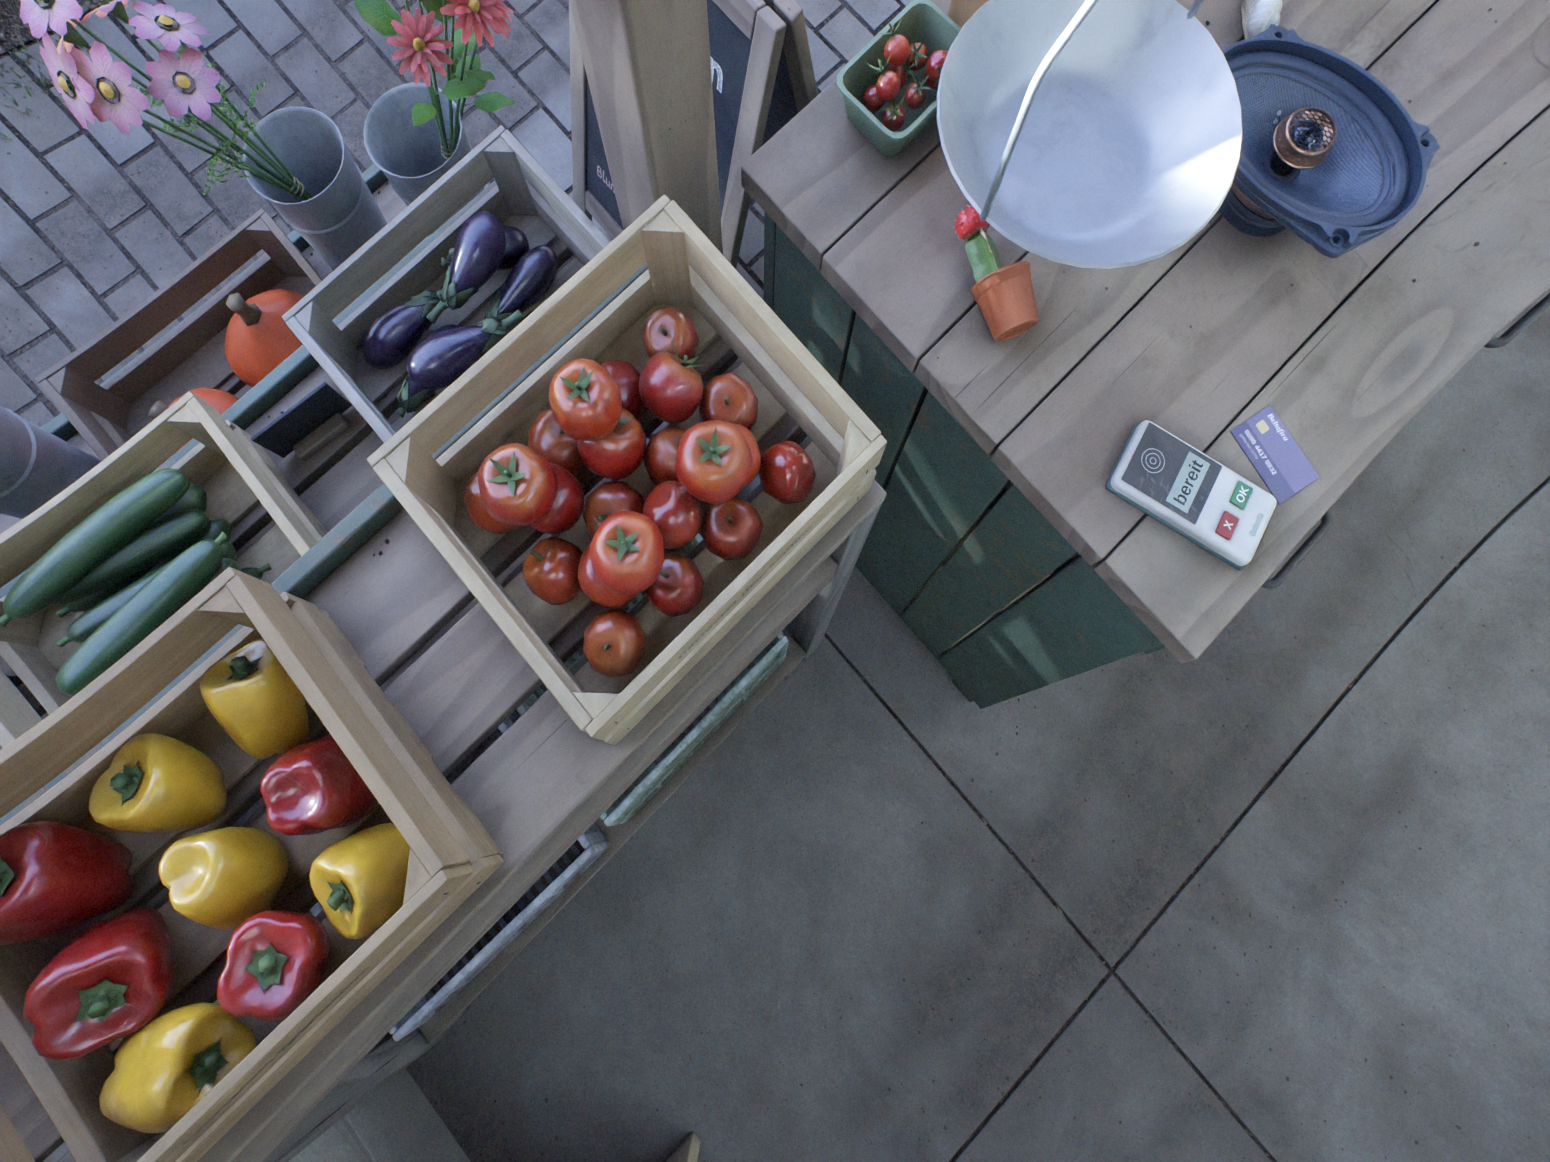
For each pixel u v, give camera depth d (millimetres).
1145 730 1757
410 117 1237
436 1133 1566
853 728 1754
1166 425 924
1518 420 1885
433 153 1305
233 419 1107
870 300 950
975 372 934
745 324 804
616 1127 1615
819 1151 1609
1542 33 1005
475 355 1056
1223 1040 1648
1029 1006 1658
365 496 1113
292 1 2071
